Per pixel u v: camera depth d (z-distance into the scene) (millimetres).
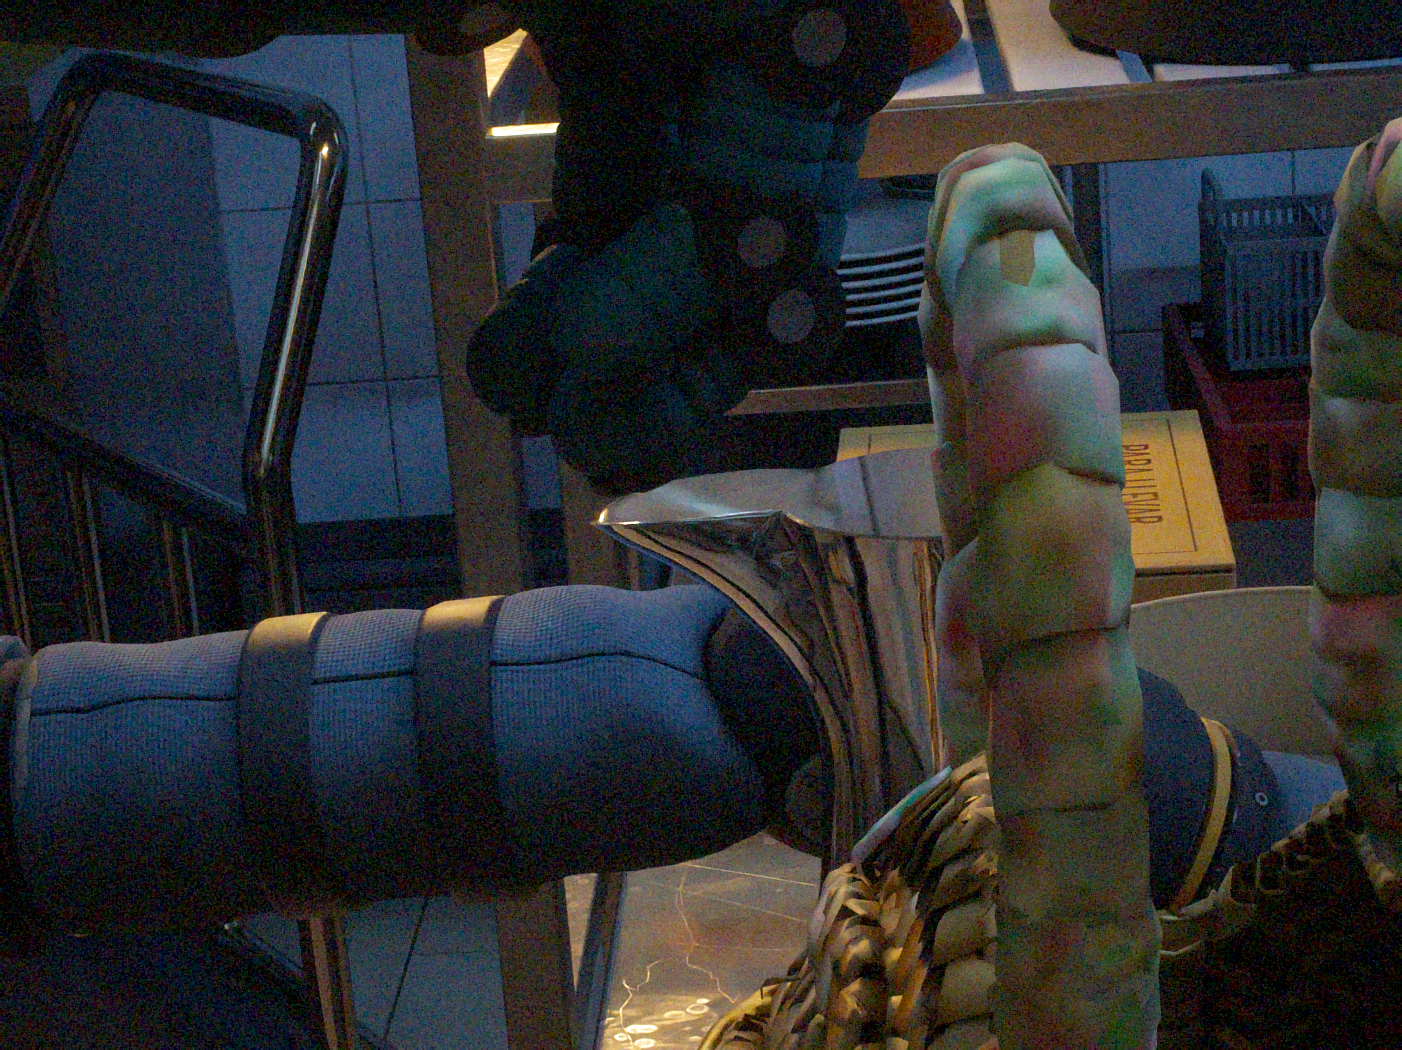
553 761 650
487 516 1419
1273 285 3236
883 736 585
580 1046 1595
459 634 660
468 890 666
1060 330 357
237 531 2140
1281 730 1097
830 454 3667
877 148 1366
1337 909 511
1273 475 3042
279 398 2103
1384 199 383
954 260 374
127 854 663
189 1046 2325
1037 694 349
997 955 361
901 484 614
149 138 3275
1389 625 445
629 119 365
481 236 1382
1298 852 498
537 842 656
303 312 2113
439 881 670
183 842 661
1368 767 452
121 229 3132
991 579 351
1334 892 505
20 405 2475
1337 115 1354
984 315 361
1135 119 1358
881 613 572
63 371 2904
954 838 407
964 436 438
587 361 316
